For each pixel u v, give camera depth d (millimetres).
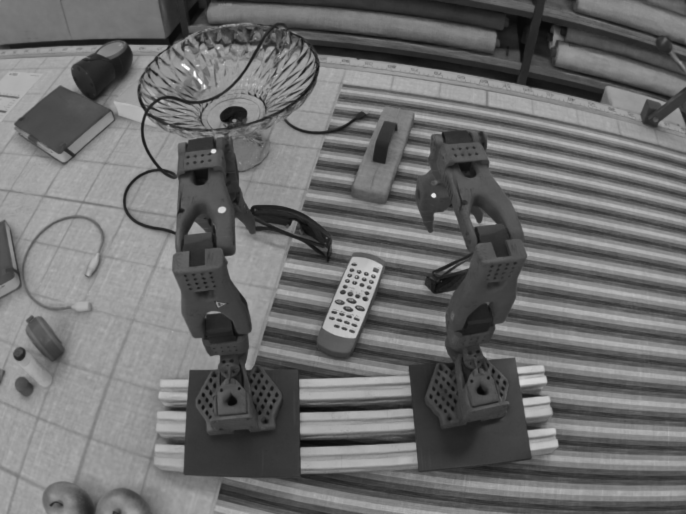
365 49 2557
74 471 662
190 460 650
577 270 867
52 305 817
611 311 821
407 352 785
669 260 880
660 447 683
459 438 673
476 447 666
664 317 812
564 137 1052
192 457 653
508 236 552
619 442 694
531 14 2201
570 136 1055
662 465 666
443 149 612
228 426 623
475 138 629
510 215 568
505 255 538
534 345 789
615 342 789
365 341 795
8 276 808
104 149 1023
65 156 994
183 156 600
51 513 567
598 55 2336
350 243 893
